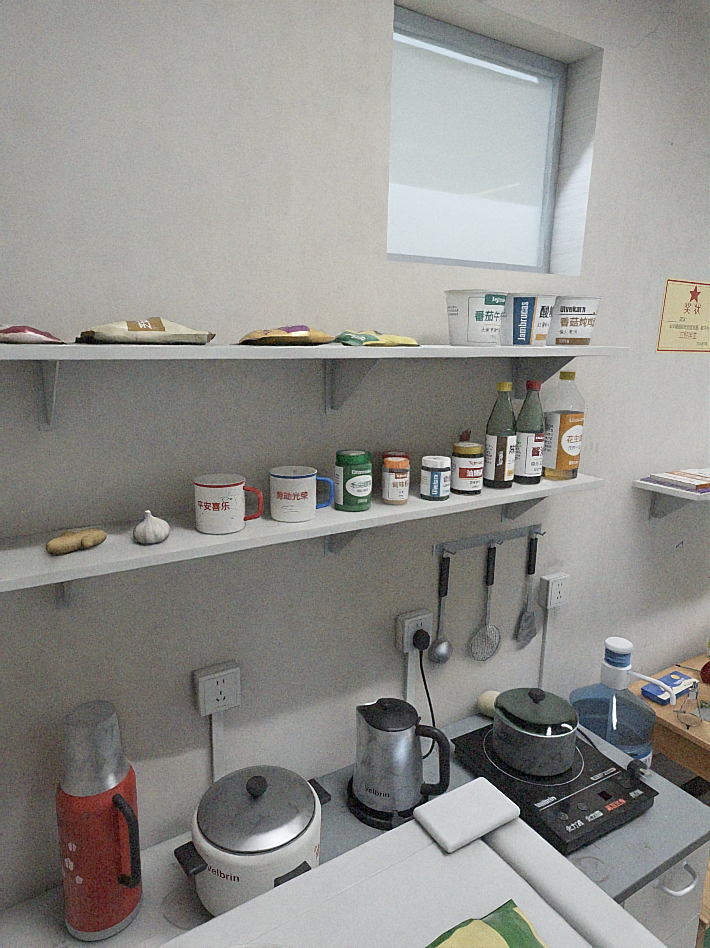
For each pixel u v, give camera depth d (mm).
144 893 1162
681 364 1918
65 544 942
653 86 1604
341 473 1185
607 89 1524
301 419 1268
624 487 1896
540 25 1383
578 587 1877
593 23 1459
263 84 1097
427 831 652
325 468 1322
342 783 1442
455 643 1644
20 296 969
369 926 553
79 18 940
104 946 1066
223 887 1057
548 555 1773
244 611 1289
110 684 1171
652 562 2060
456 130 1461
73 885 1050
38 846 1163
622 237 1662
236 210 1115
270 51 1092
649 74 1588
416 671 1589
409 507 1238
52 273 985
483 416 1532
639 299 1751
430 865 615
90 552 962
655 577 2088
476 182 1521
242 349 943
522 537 1699
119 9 964
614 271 1673
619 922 567
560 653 1897
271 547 1292
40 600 1075
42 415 1014
